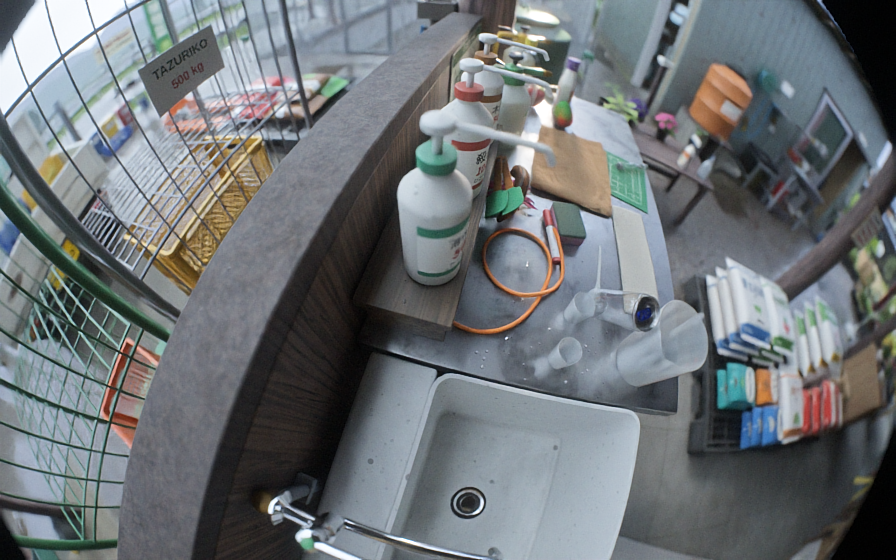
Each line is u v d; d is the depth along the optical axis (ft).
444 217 1.014
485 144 1.367
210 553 0.524
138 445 0.583
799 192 6.393
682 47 5.786
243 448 0.752
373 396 1.505
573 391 1.519
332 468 1.316
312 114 6.790
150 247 2.164
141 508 0.476
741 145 7.249
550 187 2.165
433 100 1.870
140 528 0.435
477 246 1.959
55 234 2.836
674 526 2.850
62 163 3.691
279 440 0.986
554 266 1.902
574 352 1.627
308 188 1.073
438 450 2.260
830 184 5.089
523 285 1.830
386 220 1.681
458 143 1.333
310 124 3.108
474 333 1.681
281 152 6.703
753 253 5.766
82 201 3.457
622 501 1.198
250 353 0.769
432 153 0.915
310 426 1.275
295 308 0.954
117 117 8.687
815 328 2.799
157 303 1.736
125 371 1.227
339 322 1.382
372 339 1.653
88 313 1.311
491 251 1.943
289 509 0.792
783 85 3.708
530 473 2.151
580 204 2.146
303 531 0.648
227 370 0.740
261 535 0.861
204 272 0.893
